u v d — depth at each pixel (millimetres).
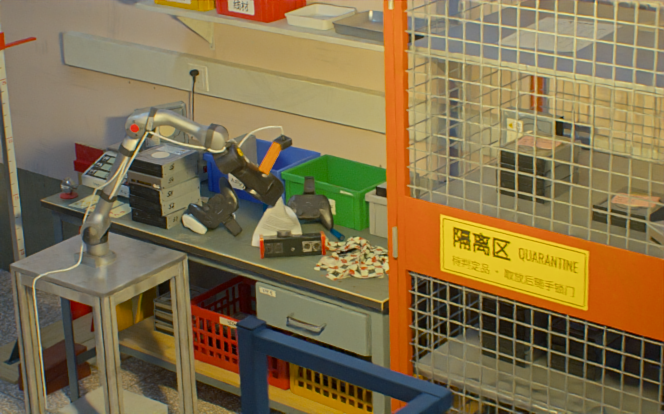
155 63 5373
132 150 4374
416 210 3859
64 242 4659
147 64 5401
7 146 5311
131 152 4372
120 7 5472
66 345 5190
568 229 3734
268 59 5087
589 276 3582
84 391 5348
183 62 5282
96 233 4435
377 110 4791
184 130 4330
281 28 4670
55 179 5993
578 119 4293
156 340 5297
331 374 2008
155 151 4770
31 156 6055
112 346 4369
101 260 4477
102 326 4345
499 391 3938
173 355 5183
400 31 3725
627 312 3544
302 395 4868
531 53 3673
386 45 3768
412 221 3879
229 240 4618
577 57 3627
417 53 3727
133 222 4782
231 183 4954
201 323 5337
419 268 3910
